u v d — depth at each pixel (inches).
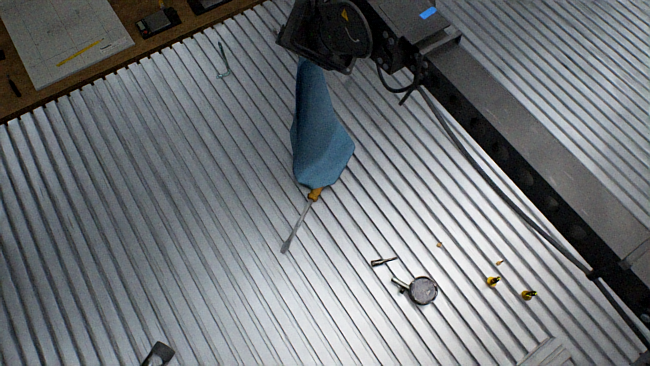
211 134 39.94
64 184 37.59
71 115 40.11
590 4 47.11
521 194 37.18
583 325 32.55
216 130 39.59
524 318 32.73
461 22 45.70
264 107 40.74
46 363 31.00
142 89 41.48
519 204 36.78
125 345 31.58
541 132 12.57
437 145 39.72
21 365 30.92
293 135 33.55
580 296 33.49
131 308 32.71
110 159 38.18
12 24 48.06
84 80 45.42
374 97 41.38
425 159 38.55
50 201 36.40
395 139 39.40
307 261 34.44
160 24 47.92
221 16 49.42
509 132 12.56
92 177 37.91
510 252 34.95
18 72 45.67
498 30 45.54
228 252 34.68
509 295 33.47
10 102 44.01
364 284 33.95
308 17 21.05
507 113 12.86
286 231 35.50
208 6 49.21
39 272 33.80
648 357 63.12
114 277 33.71
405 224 36.38
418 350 31.68
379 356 31.47
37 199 36.95
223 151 39.18
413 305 33.52
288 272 34.05
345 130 39.75
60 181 37.52
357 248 35.05
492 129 12.78
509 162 12.88
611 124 40.39
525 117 12.80
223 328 32.62
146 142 38.96
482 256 35.26
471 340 32.01
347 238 35.79
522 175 13.25
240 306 32.88
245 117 40.79
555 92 41.91
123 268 34.02
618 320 32.74
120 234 35.70
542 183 12.07
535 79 42.56
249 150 38.73
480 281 33.91
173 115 40.24
